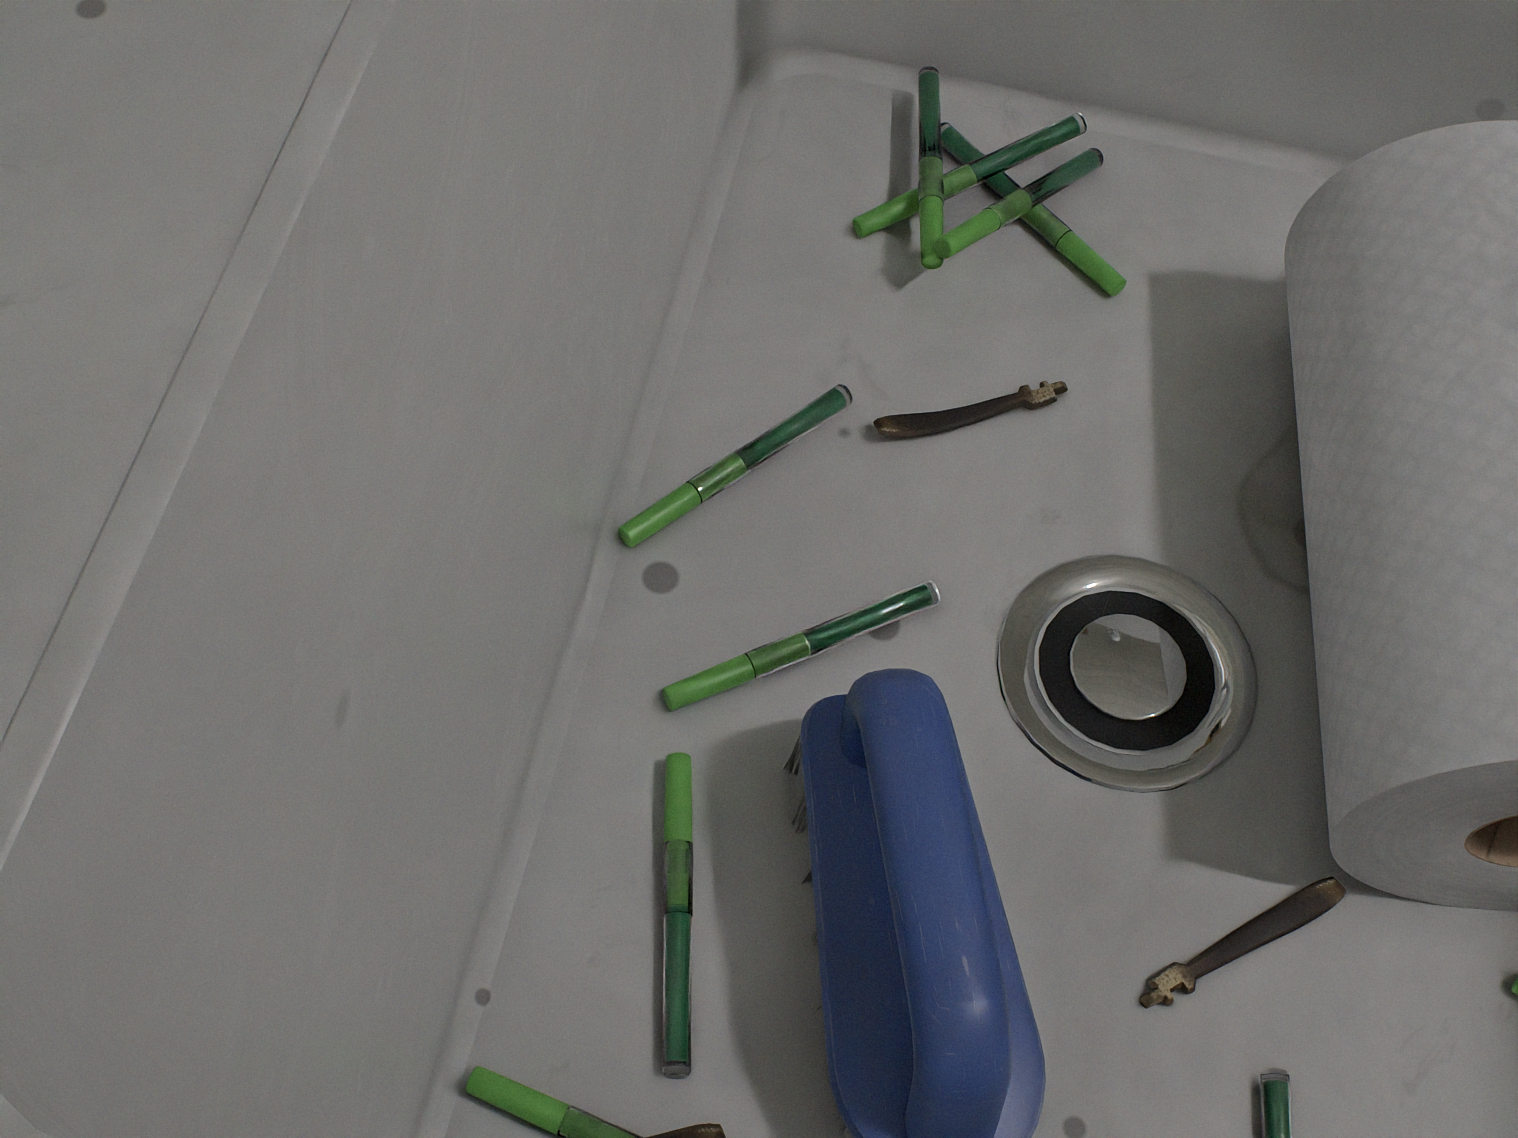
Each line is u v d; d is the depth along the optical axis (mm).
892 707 523
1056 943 577
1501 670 506
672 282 682
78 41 327
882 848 510
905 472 662
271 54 329
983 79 751
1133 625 633
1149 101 743
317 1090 424
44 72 323
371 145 340
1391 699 527
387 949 462
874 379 681
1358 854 560
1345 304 601
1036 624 633
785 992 564
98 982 291
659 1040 554
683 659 619
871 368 684
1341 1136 553
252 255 306
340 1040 436
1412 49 695
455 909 528
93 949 287
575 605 617
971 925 492
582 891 576
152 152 316
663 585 632
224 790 330
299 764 368
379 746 421
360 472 370
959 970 485
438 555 439
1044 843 594
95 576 274
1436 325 569
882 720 521
